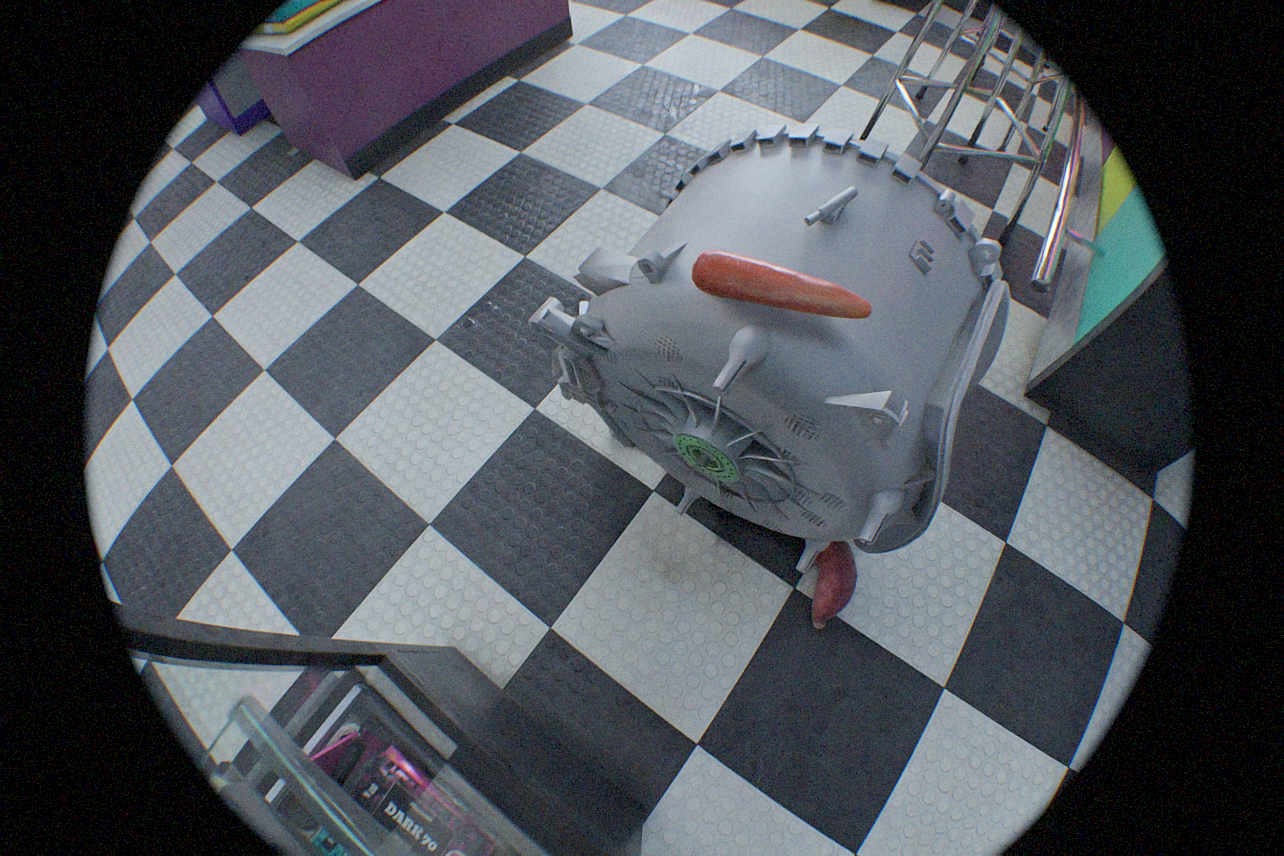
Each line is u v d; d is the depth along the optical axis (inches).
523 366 40.33
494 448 37.21
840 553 30.01
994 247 18.92
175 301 45.55
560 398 38.94
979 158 51.53
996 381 38.66
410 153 53.60
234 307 44.55
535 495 35.51
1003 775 26.45
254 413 39.18
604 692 29.85
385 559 33.71
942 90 57.99
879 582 32.21
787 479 22.81
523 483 35.93
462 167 51.90
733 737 28.53
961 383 17.05
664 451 29.83
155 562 33.57
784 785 27.23
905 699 28.98
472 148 53.37
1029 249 45.21
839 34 64.36
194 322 44.05
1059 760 26.31
